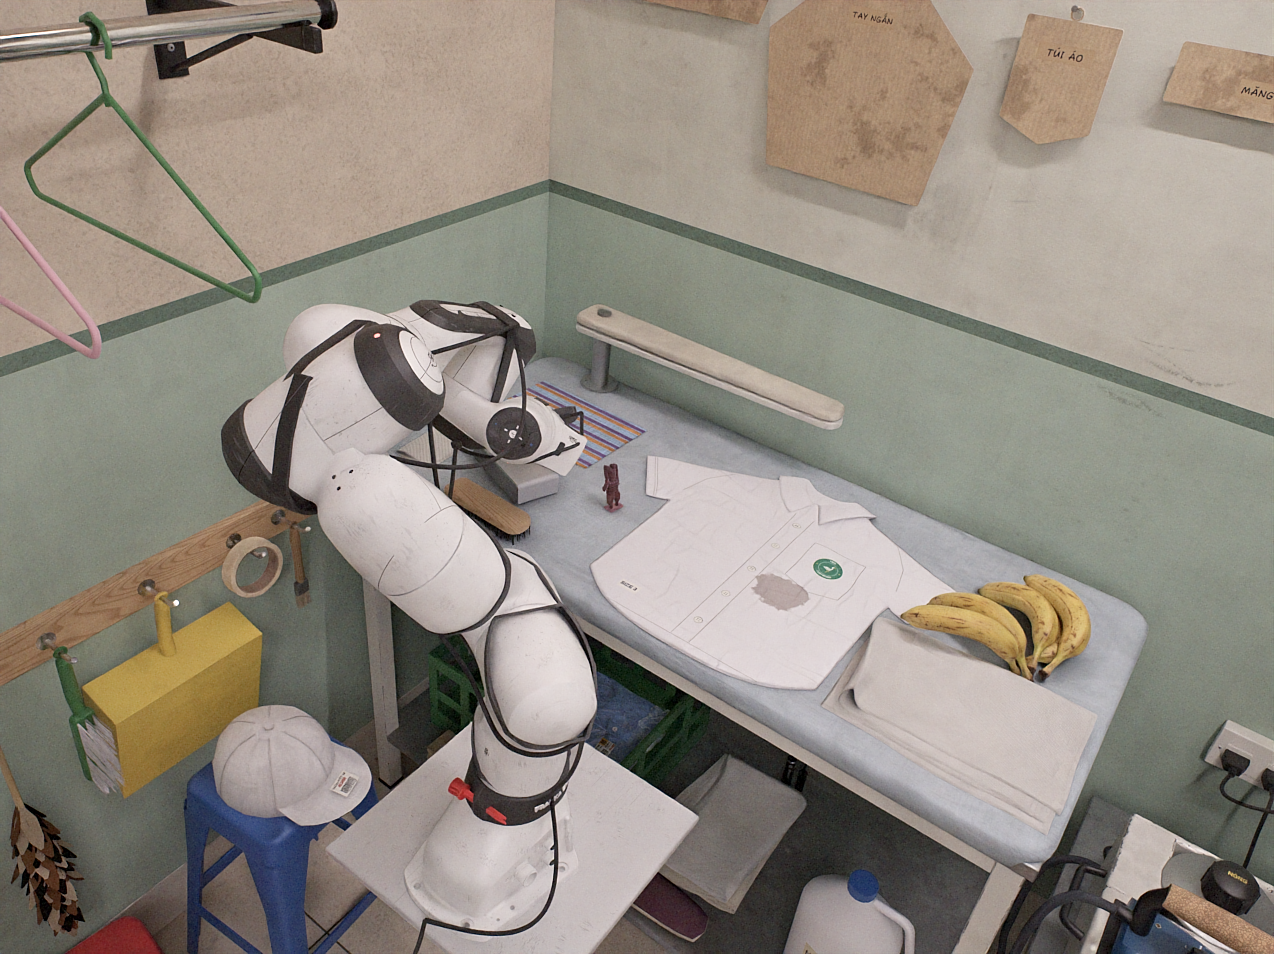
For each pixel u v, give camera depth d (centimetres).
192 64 118.4
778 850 187.7
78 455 131.9
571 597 143.7
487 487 163.0
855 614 143.6
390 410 88.4
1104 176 131.7
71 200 118.1
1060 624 140.5
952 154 142.3
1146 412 140.9
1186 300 131.9
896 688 131.7
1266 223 122.9
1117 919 128.2
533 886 119.3
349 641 195.1
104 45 86.4
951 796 118.3
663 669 141.0
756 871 177.8
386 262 163.4
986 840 115.2
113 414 133.7
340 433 88.8
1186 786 161.3
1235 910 128.1
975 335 151.3
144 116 121.3
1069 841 180.0
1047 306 143.1
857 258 157.8
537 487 159.5
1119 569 152.9
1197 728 156.0
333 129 144.6
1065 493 153.1
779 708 128.0
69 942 165.4
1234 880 128.4
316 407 88.3
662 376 192.7
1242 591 143.1
